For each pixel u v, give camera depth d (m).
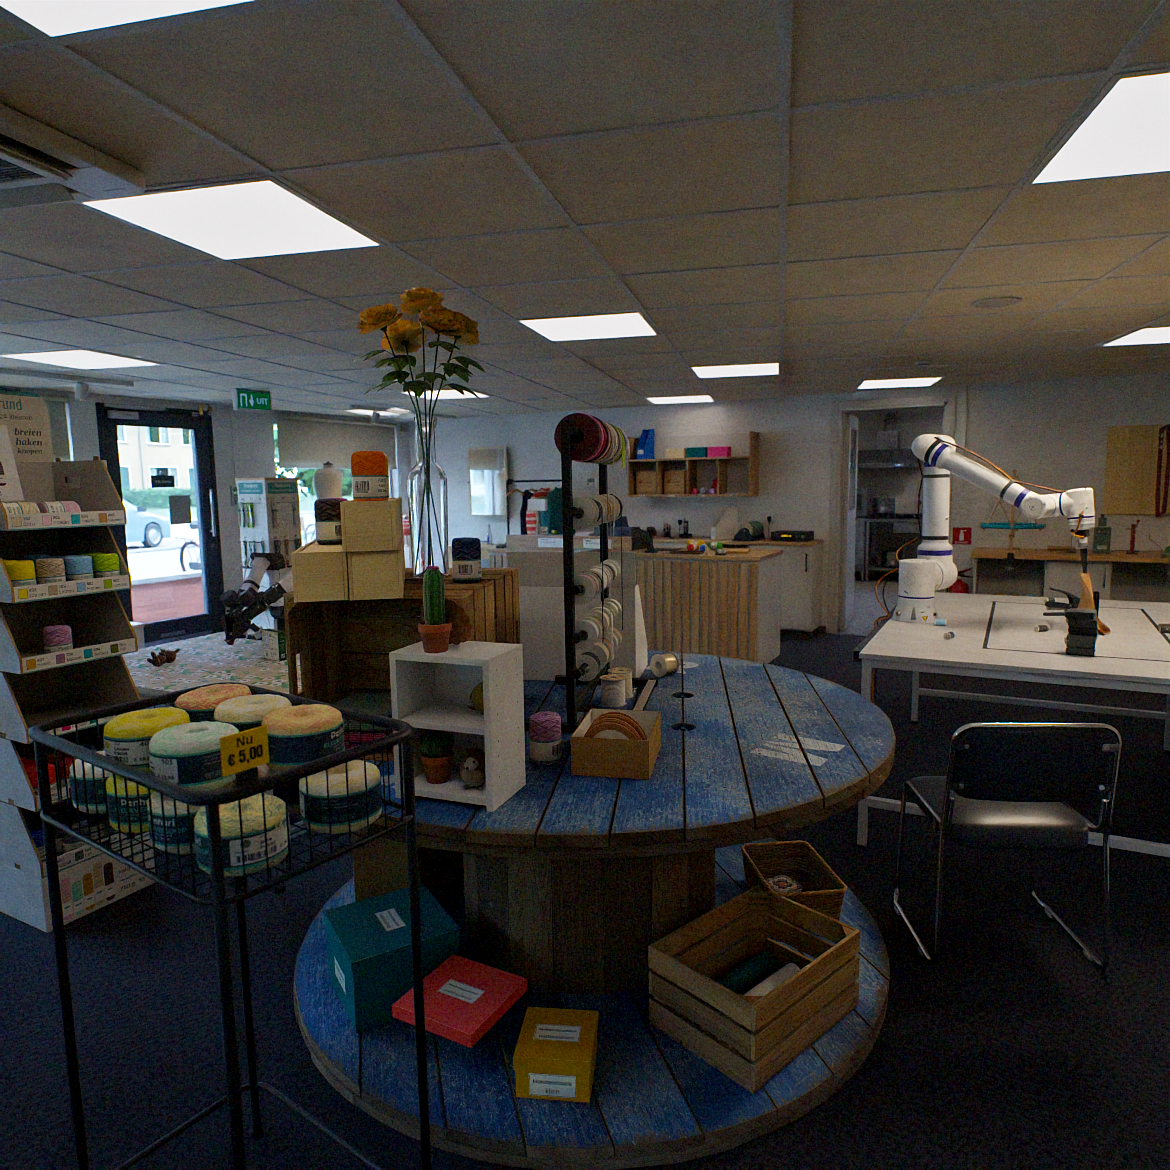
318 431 8.535
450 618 1.824
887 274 3.106
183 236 2.469
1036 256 2.886
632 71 1.539
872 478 11.847
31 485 2.955
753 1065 1.843
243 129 1.761
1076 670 2.756
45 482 2.997
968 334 4.445
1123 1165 1.708
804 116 1.742
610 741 1.924
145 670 3.382
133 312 3.553
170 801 1.236
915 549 11.675
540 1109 1.816
